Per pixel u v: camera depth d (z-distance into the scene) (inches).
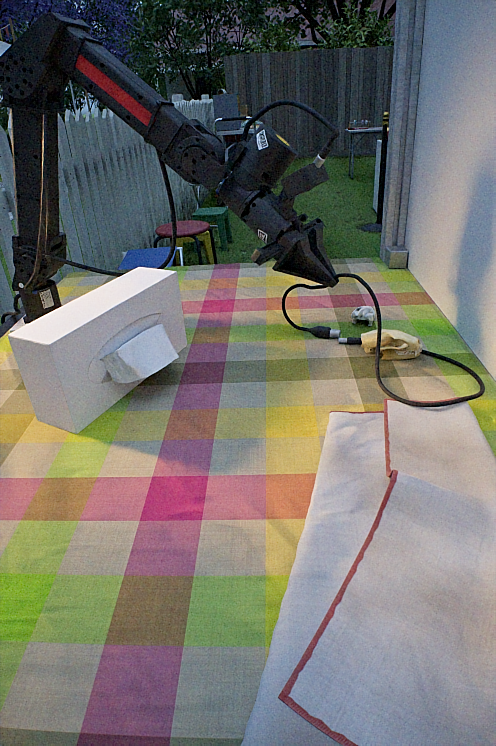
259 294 33.51
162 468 18.47
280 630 12.18
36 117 23.88
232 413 21.35
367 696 10.82
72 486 17.86
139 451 19.44
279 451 18.93
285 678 11.09
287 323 29.12
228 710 10.89
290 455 18.68
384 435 19.22
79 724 10.73
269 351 26.16
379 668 11.37
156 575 14.28
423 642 11.84
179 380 24.09
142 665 11.92
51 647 12.42
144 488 17.57
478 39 21.77
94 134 84.14
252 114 310.95
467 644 11.71
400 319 28.70
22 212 26.80
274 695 10.69
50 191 25.34
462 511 14.68
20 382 24.89
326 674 11.30
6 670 11.90
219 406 21.89
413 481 15.22
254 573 14.16
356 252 134.10
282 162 23.52
